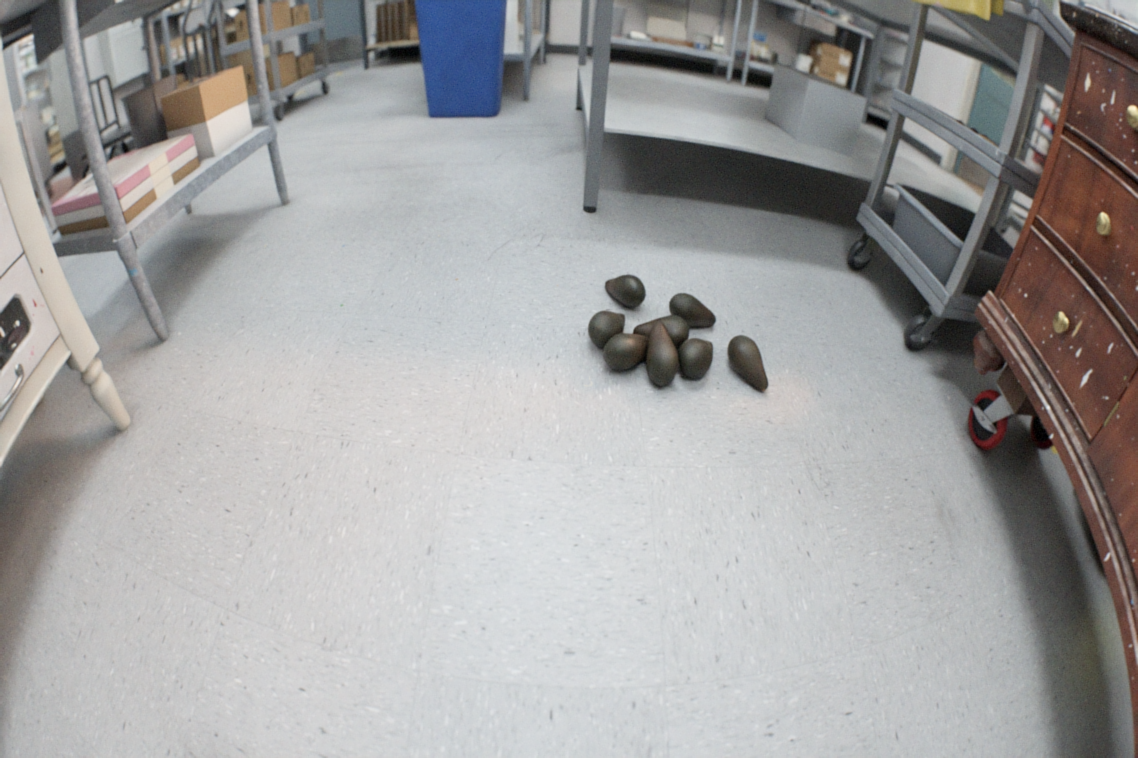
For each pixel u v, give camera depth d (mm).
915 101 781
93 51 1699
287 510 560
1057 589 355
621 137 1891
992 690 296
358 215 1246
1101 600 268
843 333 921
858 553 526
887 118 3475
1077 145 302
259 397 712
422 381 769
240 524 529
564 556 550
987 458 623
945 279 801
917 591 460
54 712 194
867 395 771
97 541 432
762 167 1779
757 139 1251
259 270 1024
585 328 893
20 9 290
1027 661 295
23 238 323
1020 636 334
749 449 680
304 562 507
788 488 622
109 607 366
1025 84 412
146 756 242
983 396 639
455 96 1987
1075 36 227
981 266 741
